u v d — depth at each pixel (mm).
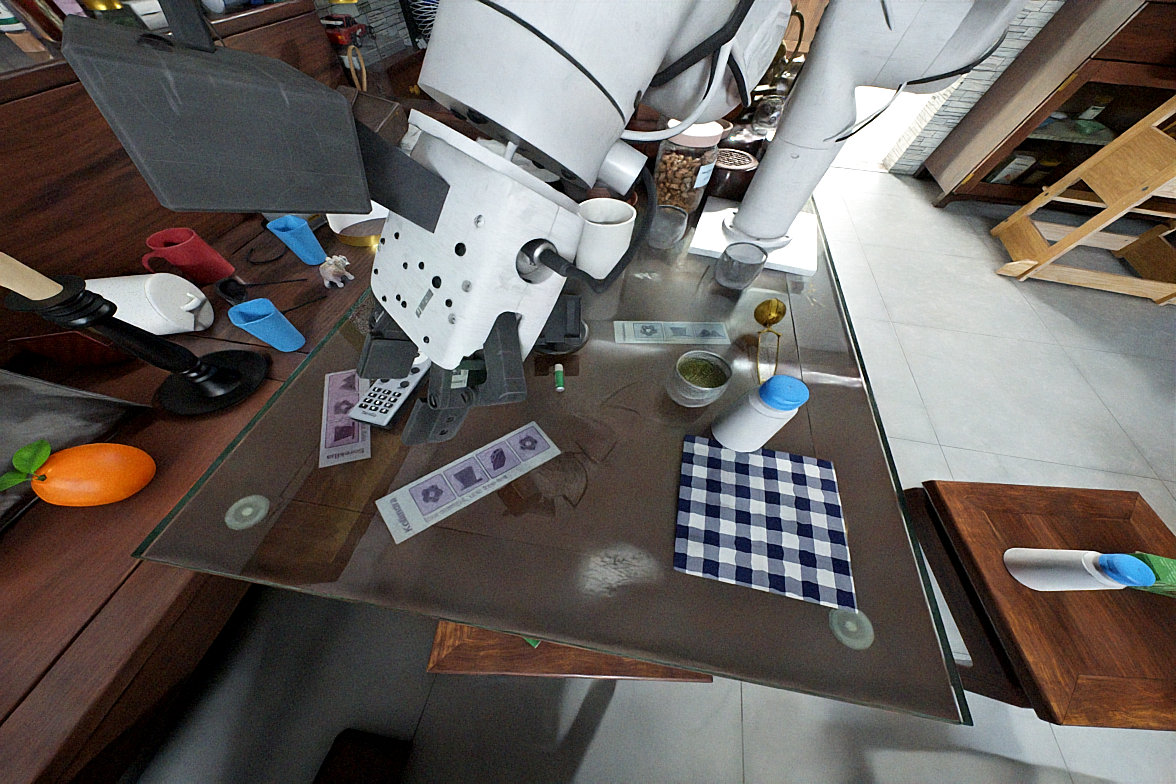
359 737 617
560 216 137
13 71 533
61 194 603
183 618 457
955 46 349
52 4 635
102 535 468
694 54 142
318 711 653
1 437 431
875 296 1400
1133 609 464
